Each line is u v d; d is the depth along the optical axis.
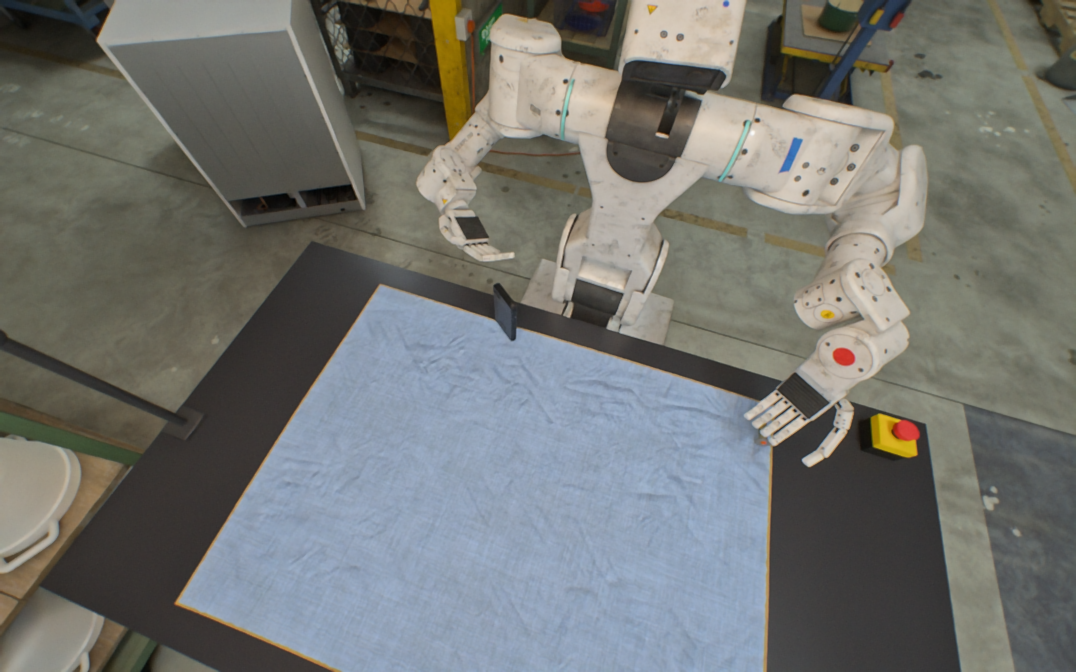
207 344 1.724
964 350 1.806
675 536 0.766
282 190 1.911
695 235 2.094
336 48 2.854
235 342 0.938
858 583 0.737
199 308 1.808
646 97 0.543
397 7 2.148
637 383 0.913
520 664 0.668
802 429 0.873
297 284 1.020
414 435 0.844
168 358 1.689
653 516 0.781
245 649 0.669
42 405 1.580
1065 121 2.659
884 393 1.696
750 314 1.869
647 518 0.779
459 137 0.915
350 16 2.225
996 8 3.409
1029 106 2.731
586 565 0.739
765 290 1.937
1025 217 2.220
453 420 0.862
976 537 1.439
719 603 0.716
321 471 0.805
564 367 0.928
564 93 0.567
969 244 2.113
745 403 0.897
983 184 2.341
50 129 2.362
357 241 2.017
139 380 1.639
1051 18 3.213
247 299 1.837
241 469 0.804
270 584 0.712
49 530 0.843
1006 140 2.545
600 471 0.819
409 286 1.026
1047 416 1.666
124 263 1.916
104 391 0.669
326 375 0.903
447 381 0.904
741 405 0.895
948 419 1.648
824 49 2.431
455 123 2.246
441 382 0.902
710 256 2.029
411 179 2.239
